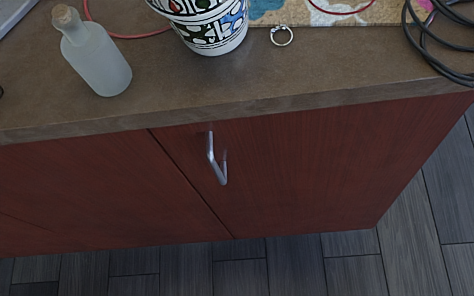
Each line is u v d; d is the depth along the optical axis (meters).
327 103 0.368
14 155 0.502
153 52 0.391
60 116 0.380
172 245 1.195
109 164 0.544
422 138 0.516
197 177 0.609
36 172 0.558
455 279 1.047
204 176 0.606
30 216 0.763
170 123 0.388
